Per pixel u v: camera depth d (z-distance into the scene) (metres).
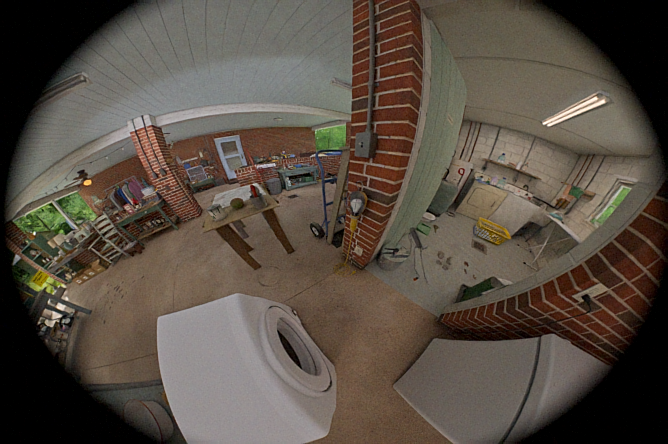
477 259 1.063
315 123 4.305
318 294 0.889
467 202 1.825
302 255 1.266
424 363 0.268
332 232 1.212
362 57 0.185
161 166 0.956
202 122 1.586
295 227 1.689
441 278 0.943
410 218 1.086
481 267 0.951
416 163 0.538
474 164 1.645
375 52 0.149
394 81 0.214
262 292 0.852
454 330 0.452
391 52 0.128
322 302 0.825
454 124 0.559
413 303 0.769
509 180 1.344
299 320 0.607
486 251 1.145
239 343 0.165
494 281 0.537
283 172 2.531
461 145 1.802
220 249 1.229
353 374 0.307
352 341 0.539
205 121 1.602
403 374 0.262
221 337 0.164
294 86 1.133
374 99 0.303
